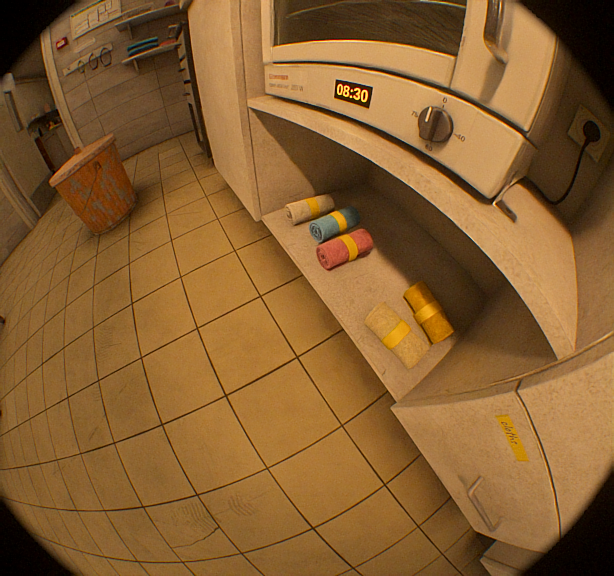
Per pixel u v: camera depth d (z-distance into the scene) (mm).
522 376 110
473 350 273
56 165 1664
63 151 1611
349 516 299
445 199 135
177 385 463
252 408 447
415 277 504
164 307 577
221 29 185
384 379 377
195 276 637
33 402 313
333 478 359
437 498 292
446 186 136
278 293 609
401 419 331
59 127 1290
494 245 112
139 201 891
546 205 180
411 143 151
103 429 360
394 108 140
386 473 356
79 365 447
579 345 55
